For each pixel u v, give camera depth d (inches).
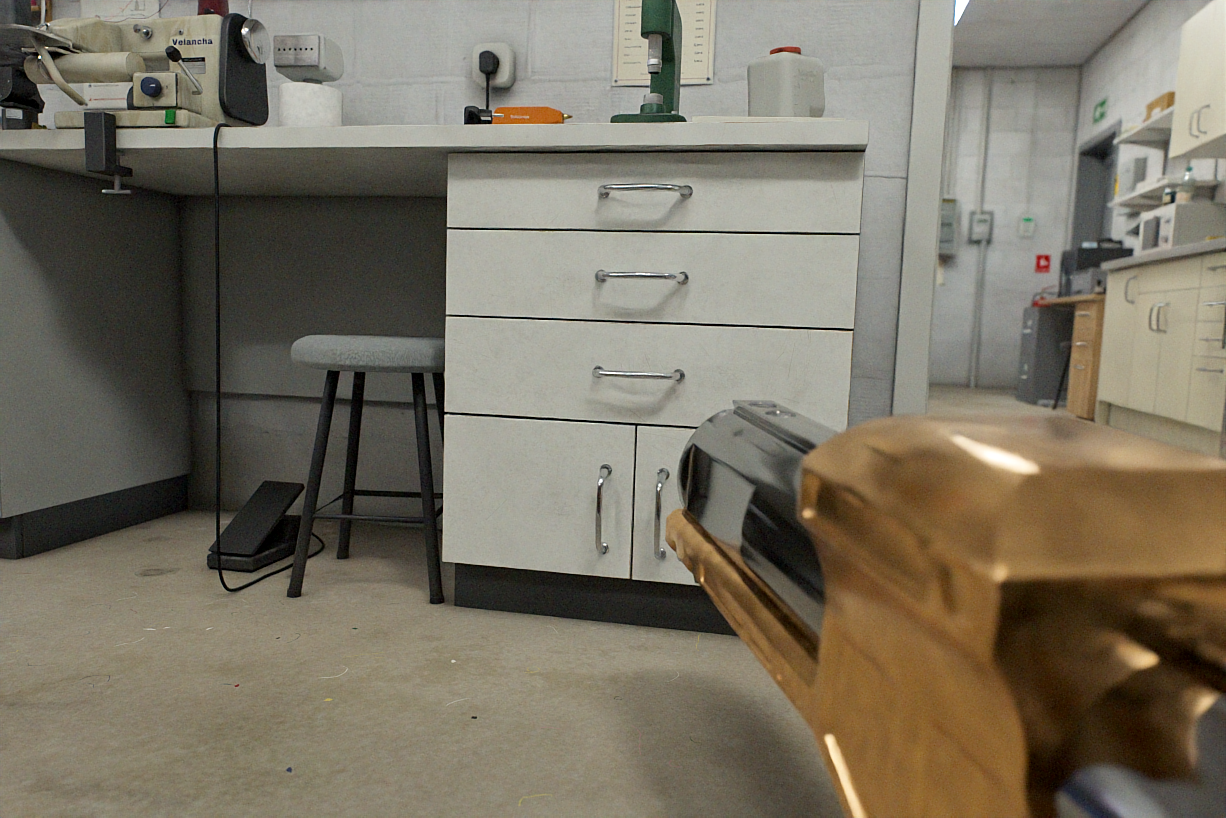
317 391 82.95
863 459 21.01
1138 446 20.04
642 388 55.09
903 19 70.54
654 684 49.33
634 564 56.30
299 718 43.77
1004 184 308.66
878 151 71.87
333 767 39.20
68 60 59.52
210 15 62.72
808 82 60.51
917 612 17.94
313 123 61.12
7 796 36.03
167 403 83.79
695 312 53.95
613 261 54.69
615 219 54.41
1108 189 291.65
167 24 63.35
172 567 68.09
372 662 51.04
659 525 53.92
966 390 302.65
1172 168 219.89
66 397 72.22
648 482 55.59
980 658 15.69
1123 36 260.88
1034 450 19.04
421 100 79.39
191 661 50.29
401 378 81.07
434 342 61.38
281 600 61.30
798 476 30.10
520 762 40.20
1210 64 172.28
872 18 70.99
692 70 74.10
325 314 82.01
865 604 21.62
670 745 42.30
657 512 53.81
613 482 56.06
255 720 43.39
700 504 37.77
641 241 54.21
